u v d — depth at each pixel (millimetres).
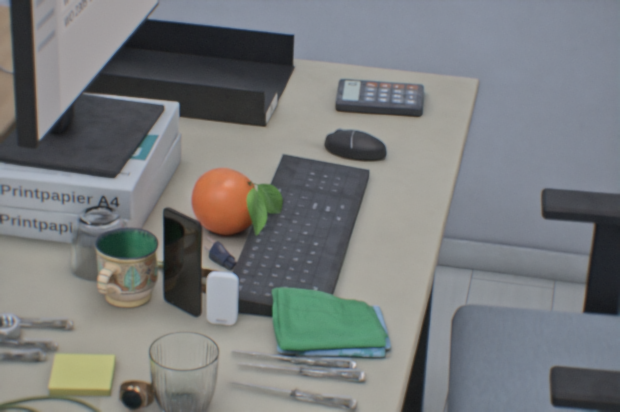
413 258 2373
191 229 2151
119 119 2485
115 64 2930
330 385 2083
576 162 3647
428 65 3607
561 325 2677
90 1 2298
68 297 2244
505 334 2647
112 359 2094
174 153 2565
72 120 2475
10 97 2801
